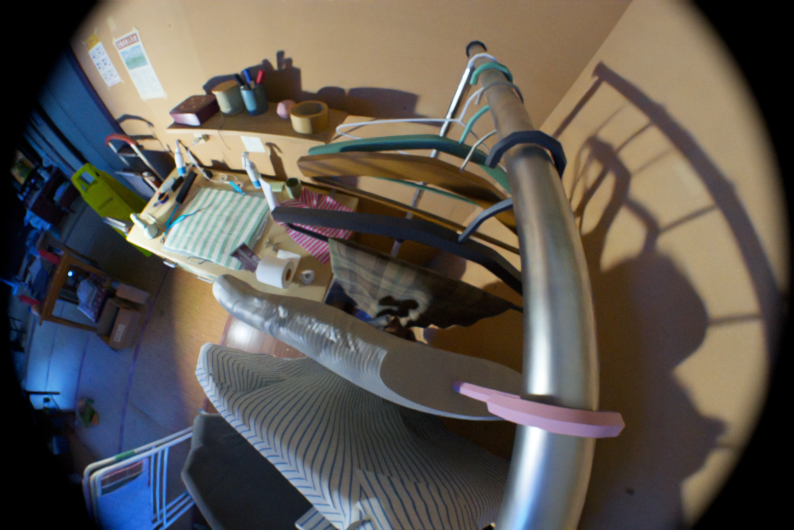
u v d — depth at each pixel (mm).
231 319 1225
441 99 453
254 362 254
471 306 267
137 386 797
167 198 658
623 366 167
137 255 1160
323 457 102
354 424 214
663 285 139
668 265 136
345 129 589
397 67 394
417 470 128
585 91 272
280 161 750
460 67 366
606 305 220
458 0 230
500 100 107
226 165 790
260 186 778
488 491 117
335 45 352
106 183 629
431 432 296
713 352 62
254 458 150
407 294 297
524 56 297
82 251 921
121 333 789
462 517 74
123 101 360
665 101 113
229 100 405
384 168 216
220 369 145
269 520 85
